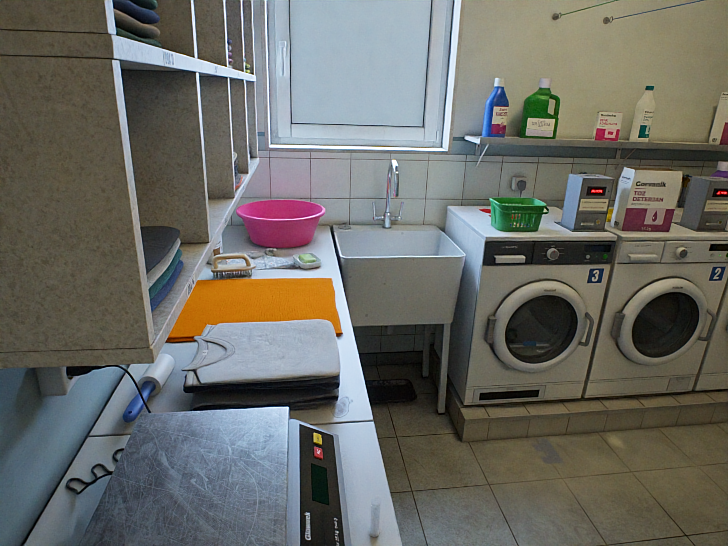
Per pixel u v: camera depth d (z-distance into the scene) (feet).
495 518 6.055
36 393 2.616
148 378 3.518
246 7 5.042
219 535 2.087
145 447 2.576
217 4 3.102
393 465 6.866
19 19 1.160
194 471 2.430
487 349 7.161
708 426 7.919
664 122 8.465
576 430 7.614
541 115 7.599
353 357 4.195
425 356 8.835
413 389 8.479
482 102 7.914
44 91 1.222
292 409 3.470
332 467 2.739
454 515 6.079
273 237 6.826
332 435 3.009
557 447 7.334
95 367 2.752
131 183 1.357
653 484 6.673
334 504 2.488
